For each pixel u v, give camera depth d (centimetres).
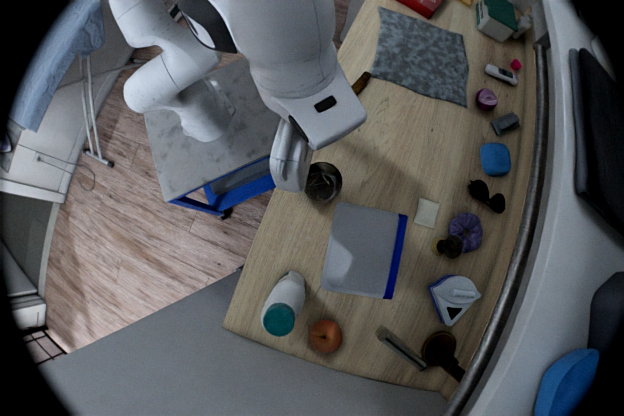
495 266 72.3
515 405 22.4
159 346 44.2
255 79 26.2
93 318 147.5
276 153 31.0
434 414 53.8
